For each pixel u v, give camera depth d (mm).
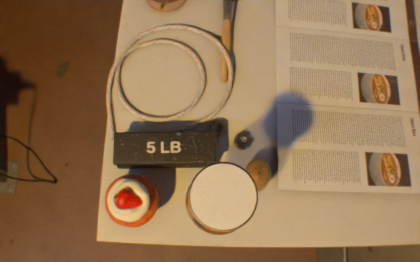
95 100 1457
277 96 576
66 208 1338
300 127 560
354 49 606
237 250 1330
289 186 525
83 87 1469
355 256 989
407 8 629
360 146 554
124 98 559
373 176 537
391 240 525
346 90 585
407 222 533
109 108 551
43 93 1455
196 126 554
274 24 612
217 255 1322
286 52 597
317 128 561
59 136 1410
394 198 542
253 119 565
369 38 614
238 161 547
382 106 581
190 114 562
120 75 574
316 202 536
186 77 578
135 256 1306
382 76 595
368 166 542
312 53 599
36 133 1409
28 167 1371
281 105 572
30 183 1355
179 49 591
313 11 618
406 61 606
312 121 564
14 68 1478
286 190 538
